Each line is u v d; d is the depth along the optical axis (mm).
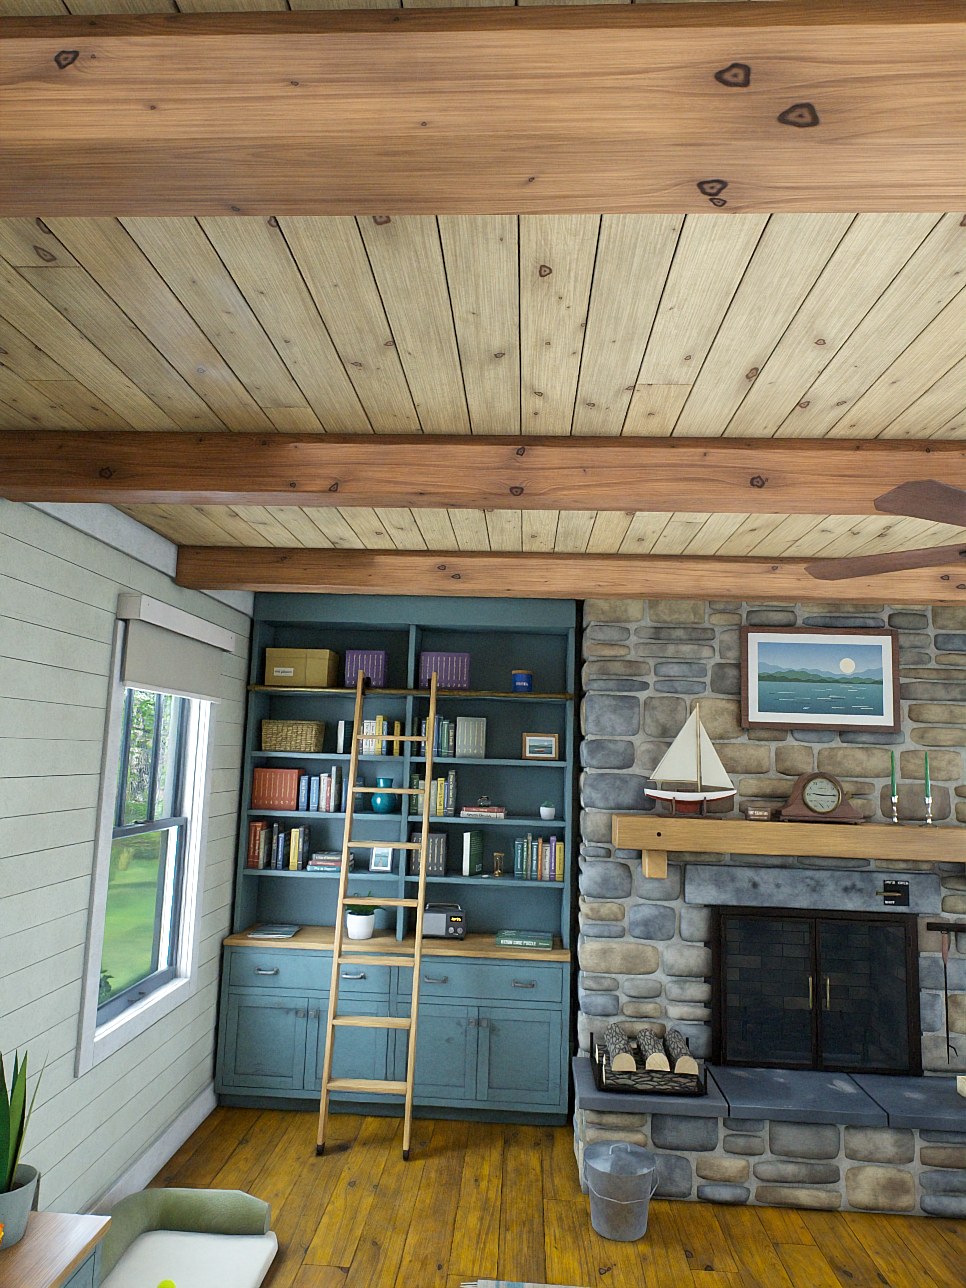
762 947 4469
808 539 3194
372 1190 3508
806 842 3859
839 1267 3077
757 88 932
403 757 4509
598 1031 4011
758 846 3868
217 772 4221
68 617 2816
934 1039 3929
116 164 1005
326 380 1956
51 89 983
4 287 1600
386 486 2253
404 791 4238
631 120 936
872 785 4097
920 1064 3888
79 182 1040
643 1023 4009
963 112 915
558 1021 4174
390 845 4161
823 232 1353
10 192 1063
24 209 1096
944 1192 3459
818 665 4148
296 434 2286
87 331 1760
